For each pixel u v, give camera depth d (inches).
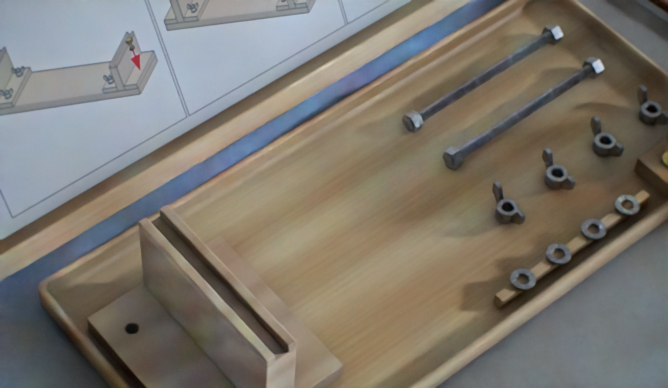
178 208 28.60
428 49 31.13
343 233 28.75
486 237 28.82
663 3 32.53
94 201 27.81
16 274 28.10
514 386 27.08
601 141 30.22
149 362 26.45
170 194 29.35
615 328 27.90
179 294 26.12
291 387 25.71
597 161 30.04
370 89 30.47
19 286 27.95
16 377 26.80
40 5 26.63
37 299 27.79
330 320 27.58
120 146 28.40
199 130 29.06
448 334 27.49
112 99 28.01
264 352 24.46
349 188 29.40
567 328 27.86
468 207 29.24
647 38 32.31
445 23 32.35
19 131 27.09
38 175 27.56
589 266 28.08
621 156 30.14
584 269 28.03
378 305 27.81
